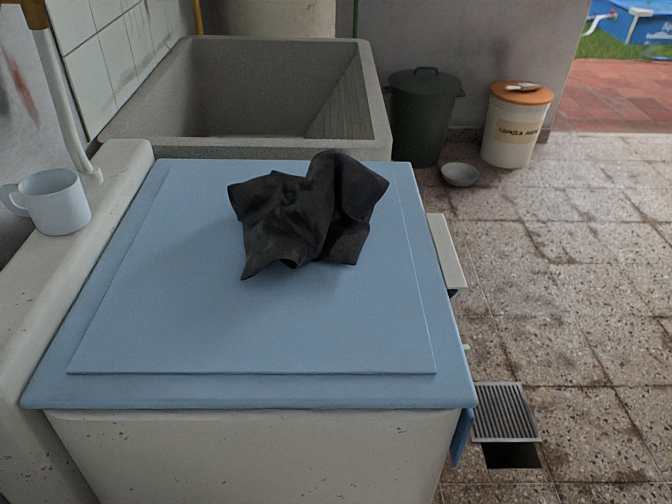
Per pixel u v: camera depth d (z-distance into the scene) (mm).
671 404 1463
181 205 706
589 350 1621
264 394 463
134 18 1061
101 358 486
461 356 505
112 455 495
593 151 2784
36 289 519
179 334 513
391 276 595
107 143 788
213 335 514
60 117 670
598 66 4017
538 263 1974
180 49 1321
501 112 2441
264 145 884
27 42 693
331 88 1505
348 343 510
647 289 1867
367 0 2364
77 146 661
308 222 620
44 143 737
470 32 2465
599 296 1829
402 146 2505
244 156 893
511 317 1731
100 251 629
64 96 679
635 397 1479
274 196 663
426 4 2380
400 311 548
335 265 609
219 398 458
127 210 715
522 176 2534
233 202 686
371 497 565
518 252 2028
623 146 2845
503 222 2198
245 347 502
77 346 502
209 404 457
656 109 3309
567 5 2394
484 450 1523
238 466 514
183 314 536
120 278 580
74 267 564
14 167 666
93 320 526
